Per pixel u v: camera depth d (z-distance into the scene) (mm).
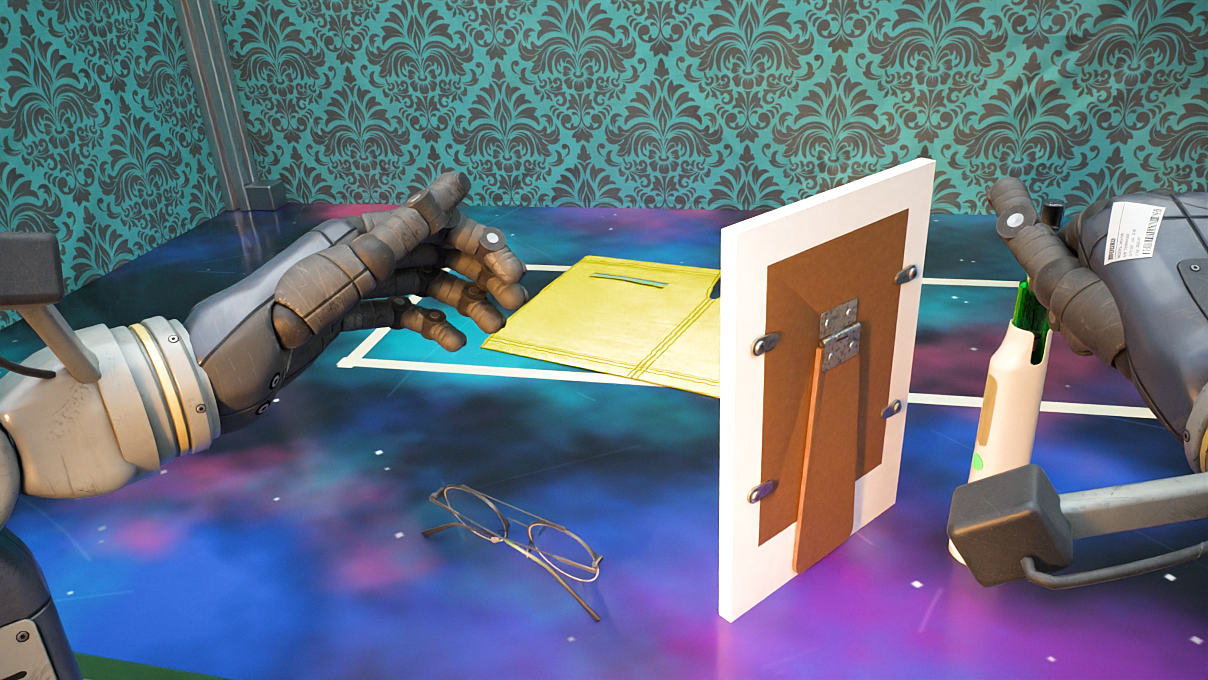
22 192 913
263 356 359
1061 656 439
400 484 608
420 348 801
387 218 393
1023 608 470
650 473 604
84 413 318
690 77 1049
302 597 510
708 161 1091
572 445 641
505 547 541
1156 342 286
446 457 636
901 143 1029
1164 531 519
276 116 1197
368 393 729
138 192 1075
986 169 1021
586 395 706
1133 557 500
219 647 477
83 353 305
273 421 696
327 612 498
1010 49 957
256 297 362
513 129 1129
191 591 520
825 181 1070
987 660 440
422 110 1145
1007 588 484
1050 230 354
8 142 893
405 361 779
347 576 525
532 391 717
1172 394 280
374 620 490
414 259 436
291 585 520
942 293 846
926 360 727
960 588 487
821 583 497
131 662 472
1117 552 505
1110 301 310
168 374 337
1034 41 948
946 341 756
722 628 470
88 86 990
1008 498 227
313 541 557
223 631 488
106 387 321
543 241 1045
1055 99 970
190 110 1157
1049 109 976
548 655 460
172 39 1116
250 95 1191
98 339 331
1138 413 636
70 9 959
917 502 558
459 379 743
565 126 1112
